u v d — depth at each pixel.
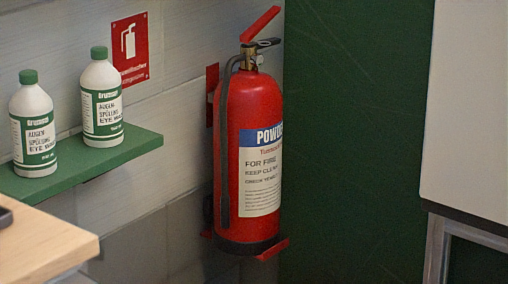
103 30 1.918
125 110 2.021
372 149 2.323
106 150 1.859
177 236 2.256
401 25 2.176
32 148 1.727
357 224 2.417
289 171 2.497
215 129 2.159
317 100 2.377
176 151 2.180
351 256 2.458
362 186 2.373
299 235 2.541
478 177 1.699
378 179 2.338
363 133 2.325
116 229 2.094
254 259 2.525
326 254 2.506
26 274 1.062
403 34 2.180
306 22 2.327
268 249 2.228
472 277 2.456
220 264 2.415
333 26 2.285
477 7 1.606
